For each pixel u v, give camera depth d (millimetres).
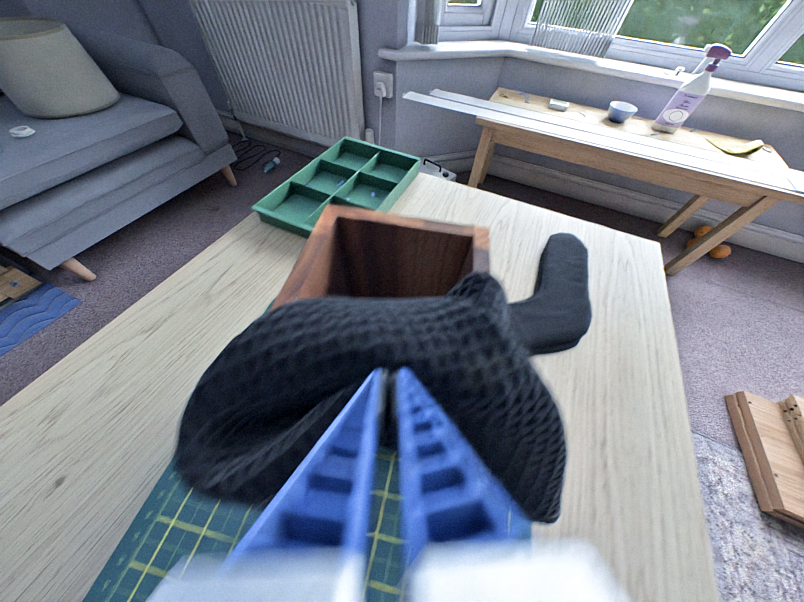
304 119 1431
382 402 102
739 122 1111
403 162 480
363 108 1316
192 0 1217
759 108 1062
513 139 1124
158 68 990
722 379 968
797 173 942
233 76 1418
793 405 832
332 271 209
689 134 1091
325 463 59
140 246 1190
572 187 1547
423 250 214
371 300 161
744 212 977
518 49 1212
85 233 974
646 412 261
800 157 1112
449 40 1237
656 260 388
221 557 186
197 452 120
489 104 1163
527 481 160
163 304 303
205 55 1502
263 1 1095
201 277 327
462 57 1181
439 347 129
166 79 1016
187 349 274
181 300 307
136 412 238
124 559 183
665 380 282
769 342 1071
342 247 224
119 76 1086
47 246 900
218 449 127
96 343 272
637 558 199
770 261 1353
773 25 989
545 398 132
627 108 1123
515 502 179
